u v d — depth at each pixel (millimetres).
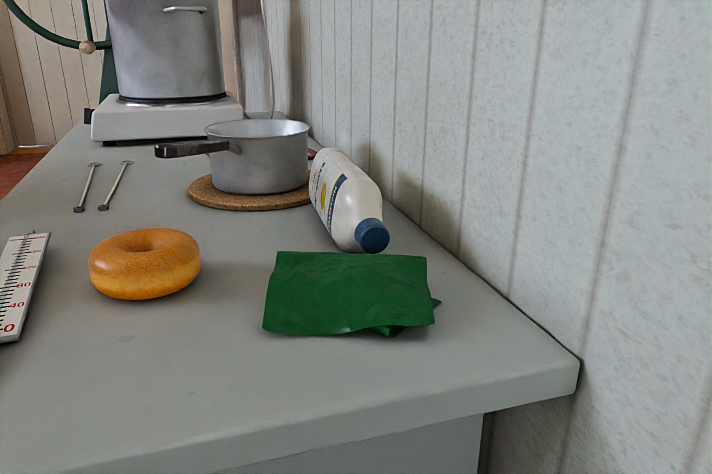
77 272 509
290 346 394
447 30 524
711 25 265
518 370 369
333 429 333
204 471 315
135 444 301
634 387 339
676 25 284
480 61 473
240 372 364
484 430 537
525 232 434
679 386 306
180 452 305
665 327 311
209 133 694
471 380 358
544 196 406
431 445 491
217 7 1093
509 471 498
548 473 439
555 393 383
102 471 294
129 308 445
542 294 421
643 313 326
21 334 406
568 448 410
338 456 462
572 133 369
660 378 318
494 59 451
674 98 290
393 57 664
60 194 741
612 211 341
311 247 570
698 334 291
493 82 456
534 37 398
